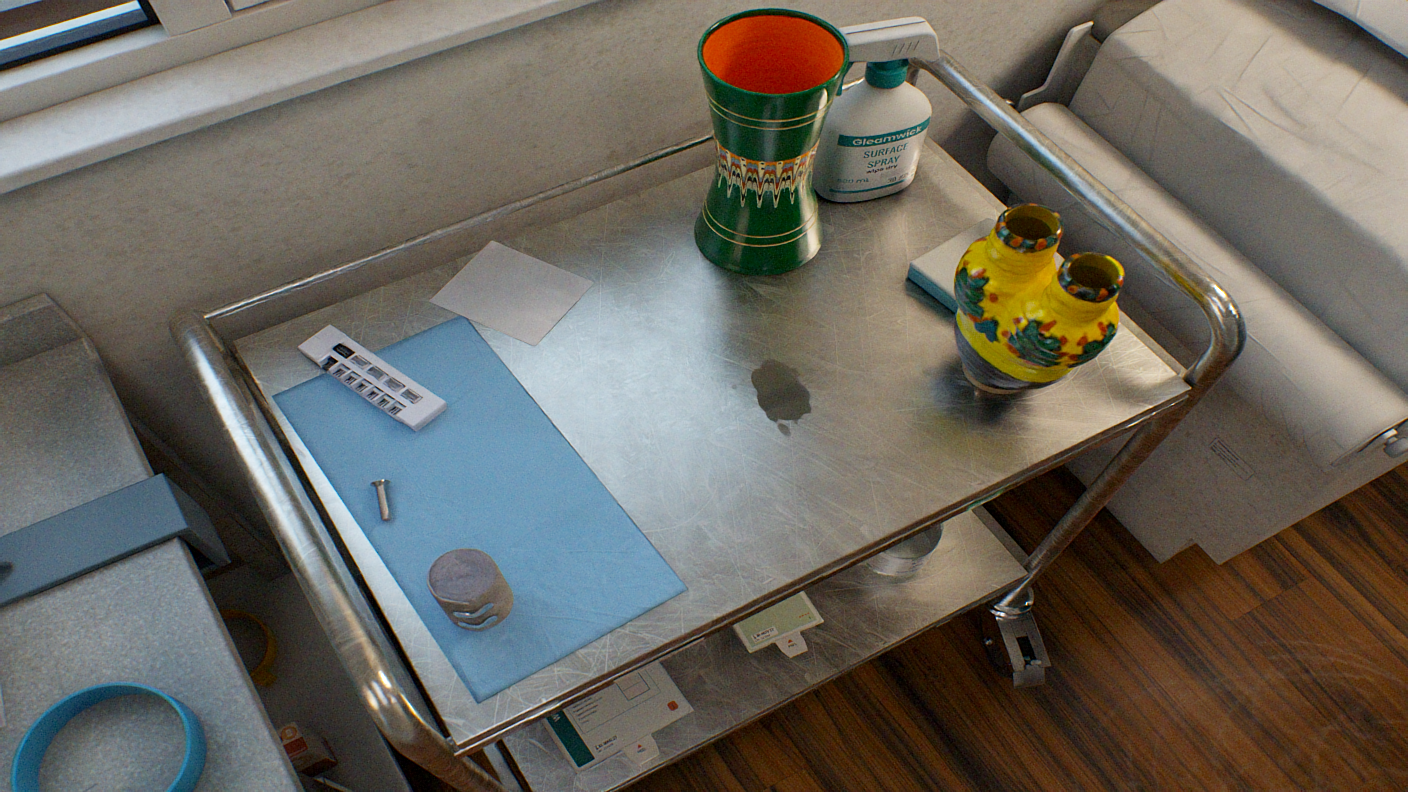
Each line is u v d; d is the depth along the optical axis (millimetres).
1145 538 1765
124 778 760
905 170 1053
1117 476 1154
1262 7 1218
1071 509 1276
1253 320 1155
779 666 1377
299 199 971
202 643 814
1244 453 1446
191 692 794
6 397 928
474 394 954
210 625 821
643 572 866
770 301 1012
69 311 952
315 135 919
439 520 889
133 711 786
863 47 905
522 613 847
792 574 867
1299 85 1166
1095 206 956
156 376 1077
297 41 861
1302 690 1654
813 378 966
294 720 1332
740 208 966
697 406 950
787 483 910
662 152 1035
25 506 873
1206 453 1515
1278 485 1421
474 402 950
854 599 1425
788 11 867
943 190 1088
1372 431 1085
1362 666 1675
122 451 901
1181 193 1269
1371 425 1086
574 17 945
